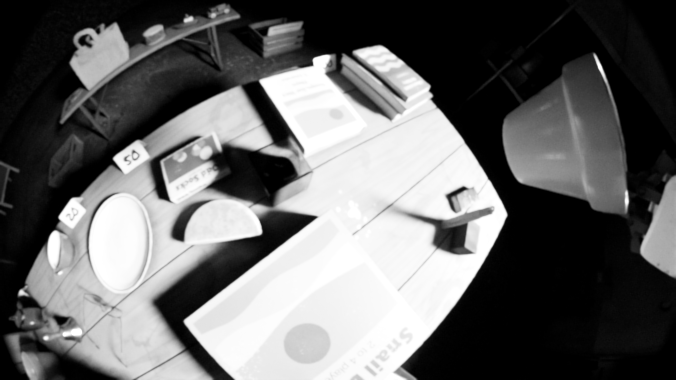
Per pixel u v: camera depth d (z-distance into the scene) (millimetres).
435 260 411
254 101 394
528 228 1780
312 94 396
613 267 834
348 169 409
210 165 307
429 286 391
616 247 908
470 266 437
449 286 405
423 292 384
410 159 463
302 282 272
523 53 704
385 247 387
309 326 257
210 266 293
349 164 412
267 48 1258
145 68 1020
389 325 287
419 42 2204
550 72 2630
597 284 884
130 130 897
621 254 762
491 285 1373
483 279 1359
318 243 293
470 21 3616
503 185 1770
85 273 185
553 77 2637
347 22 1858
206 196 320
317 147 387
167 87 1053
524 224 1761
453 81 2078
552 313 1428
